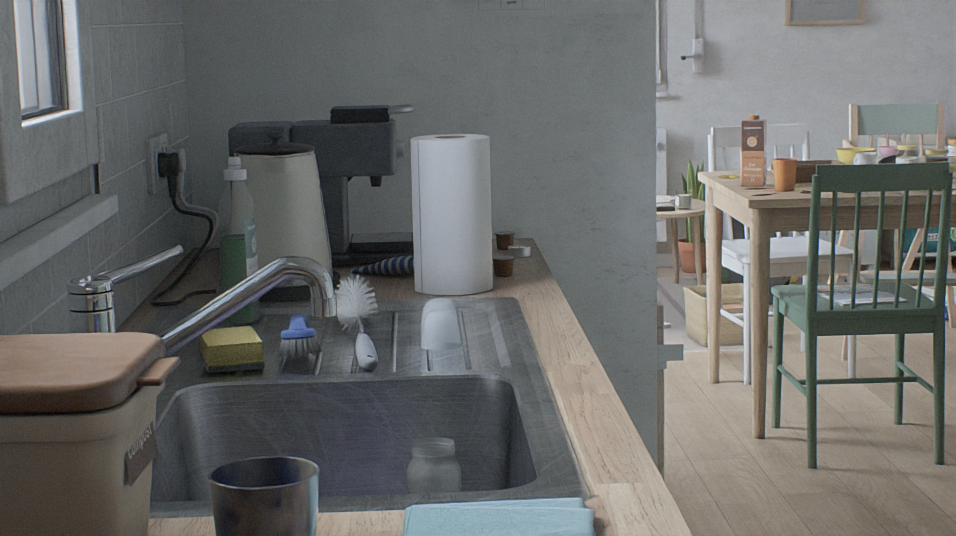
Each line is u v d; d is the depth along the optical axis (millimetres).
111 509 1088
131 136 2201
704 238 7866
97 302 1479
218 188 2780
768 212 4641
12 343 1187
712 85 7845
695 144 7889
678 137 7880
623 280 2837
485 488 1756
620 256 2830
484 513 1244
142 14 2318
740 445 4694
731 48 7819
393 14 2744
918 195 4628
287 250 2238
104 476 1076
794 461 4516
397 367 1823
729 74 7840
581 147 2795
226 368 1812
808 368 4421
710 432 4845
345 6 2738
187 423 1716
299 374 1799
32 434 1052
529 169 2798
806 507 4100
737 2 7784
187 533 1238
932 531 3892
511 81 2771
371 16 2743
